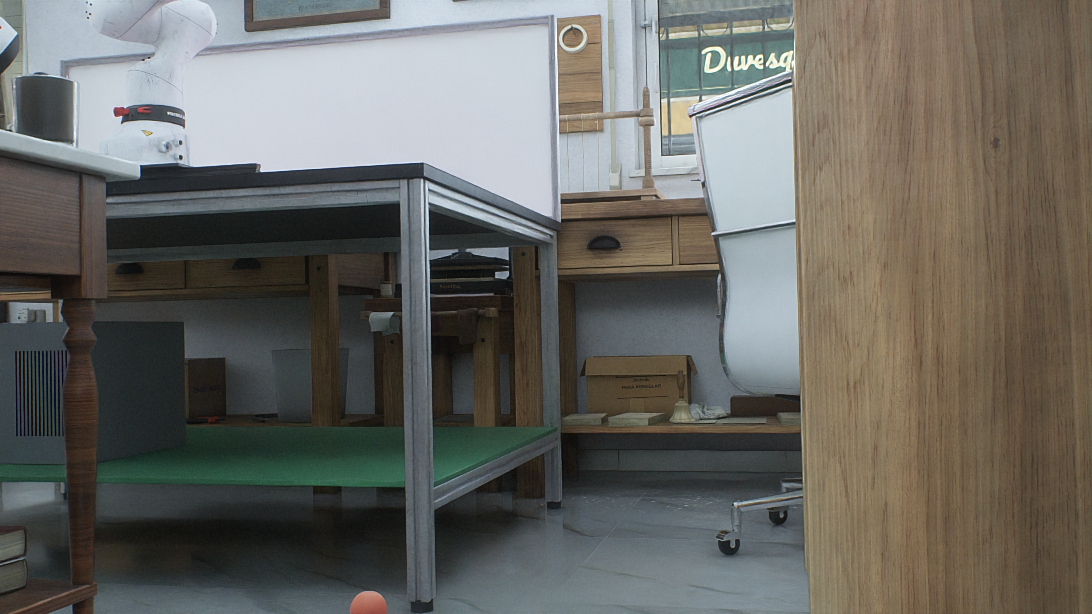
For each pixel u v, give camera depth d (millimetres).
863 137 946
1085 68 904
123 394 2424
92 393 1408
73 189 1381
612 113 3179
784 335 2285
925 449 929
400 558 2346
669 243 3053
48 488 3571
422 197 1907
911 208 935
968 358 922
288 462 2261
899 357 936
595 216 3059
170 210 2016
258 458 2347
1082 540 898
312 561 2335
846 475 945
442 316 3343
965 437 922
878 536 937
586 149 3763
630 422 3169
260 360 4050
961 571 921
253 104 3242
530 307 3152
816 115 956
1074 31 906
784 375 2311
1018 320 913
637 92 3824
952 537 923
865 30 947
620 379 3498
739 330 2436
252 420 3653
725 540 2289
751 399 3417
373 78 3151
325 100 3186
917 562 929
